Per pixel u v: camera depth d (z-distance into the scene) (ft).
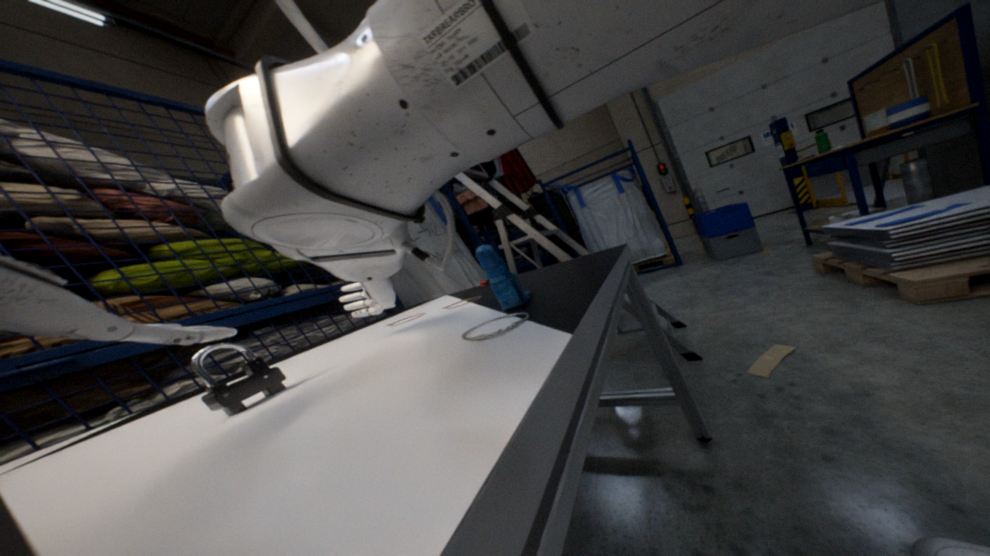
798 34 14.298
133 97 2.452
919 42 5.115
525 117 0.397
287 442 0.496
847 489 2.014
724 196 17.919
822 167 6.057
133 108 18.041
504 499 0.273
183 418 1.003
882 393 2.684
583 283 1.147
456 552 0.215
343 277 0.955
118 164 2.251
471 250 8.792
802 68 14.696
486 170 25.687
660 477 2.554
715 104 16.383
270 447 0.498
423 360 0.751
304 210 0.475
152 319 2.159
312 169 0.425
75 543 0.383
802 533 1.852
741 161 16.974
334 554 0.234
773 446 2.506
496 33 0.308
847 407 2.655
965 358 2.777
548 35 0.308
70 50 16.689
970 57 4.524
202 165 19.931
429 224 5.832
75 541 0.389
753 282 6.678
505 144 0.452
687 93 16.614
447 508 0.244
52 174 1.978
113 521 0.411
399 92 0.361
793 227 11.362
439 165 0.468
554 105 0.387
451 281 5.486
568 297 0.965
